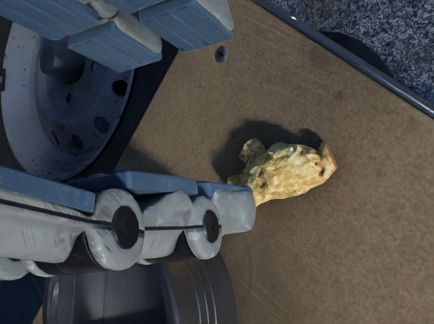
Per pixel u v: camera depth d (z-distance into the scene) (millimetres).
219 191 133
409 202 247
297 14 1353
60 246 88
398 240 249
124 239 93
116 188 102
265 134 309
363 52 1201
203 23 155
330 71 284
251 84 321
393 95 260
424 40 1120
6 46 874
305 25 327
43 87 824
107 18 160
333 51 287
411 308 241
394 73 1157
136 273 307
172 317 232
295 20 321
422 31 1125
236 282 311
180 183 117
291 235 289
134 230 96
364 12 1224
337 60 283
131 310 306
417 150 247
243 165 317
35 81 837
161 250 115
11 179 75
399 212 250
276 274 293
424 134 246
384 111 261
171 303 233
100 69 729
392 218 252
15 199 75
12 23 878
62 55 738
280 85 306
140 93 615
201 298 245
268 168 271
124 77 698
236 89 328
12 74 875
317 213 280
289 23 309
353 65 278
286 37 307
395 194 252
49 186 81
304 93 294
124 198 96
